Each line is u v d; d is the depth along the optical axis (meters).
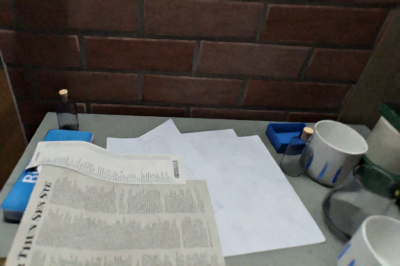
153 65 0.546
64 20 0.494
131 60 0.539
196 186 0.438
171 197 0.417
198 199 0.417
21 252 0.313
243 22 0.499
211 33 0.510
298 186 0.454
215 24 0.501
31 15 0.487
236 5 0.482
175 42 0.519
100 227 0.366
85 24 0.499
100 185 0.417
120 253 0.343
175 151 0.503
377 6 0.489
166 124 0.545
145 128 0.557
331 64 0.550
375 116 0.623
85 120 0.568
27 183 0.389
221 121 0.593
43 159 0.425
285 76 0.563
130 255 0.341
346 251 0.324
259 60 0.542
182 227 0.377
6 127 1.682
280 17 0.494
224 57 0.537
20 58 0.533
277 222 0.393
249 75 0.562
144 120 0.580
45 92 0.579
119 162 0.468
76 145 0.458
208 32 0.509
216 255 0.349
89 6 0.481
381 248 0.337
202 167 0.474
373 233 0.333
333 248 0.368
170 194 0.422
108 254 0.341
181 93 0.583
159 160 0.480
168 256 0.343
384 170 0.434
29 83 0.569
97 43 0.519
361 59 0.545
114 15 0.491
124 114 0.613
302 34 0.513
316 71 0.559
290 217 0.402
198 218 0.390
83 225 0.360
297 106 0.608
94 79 0.563
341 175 0.435
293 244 0.368
